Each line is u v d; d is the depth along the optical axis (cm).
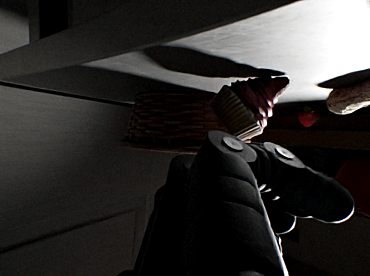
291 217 9.5
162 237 5.3
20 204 54.9
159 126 35.7
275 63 21.0
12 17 52.9
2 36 51.8
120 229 75.8
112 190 71.8
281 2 12.2
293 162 6.8
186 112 35.2
